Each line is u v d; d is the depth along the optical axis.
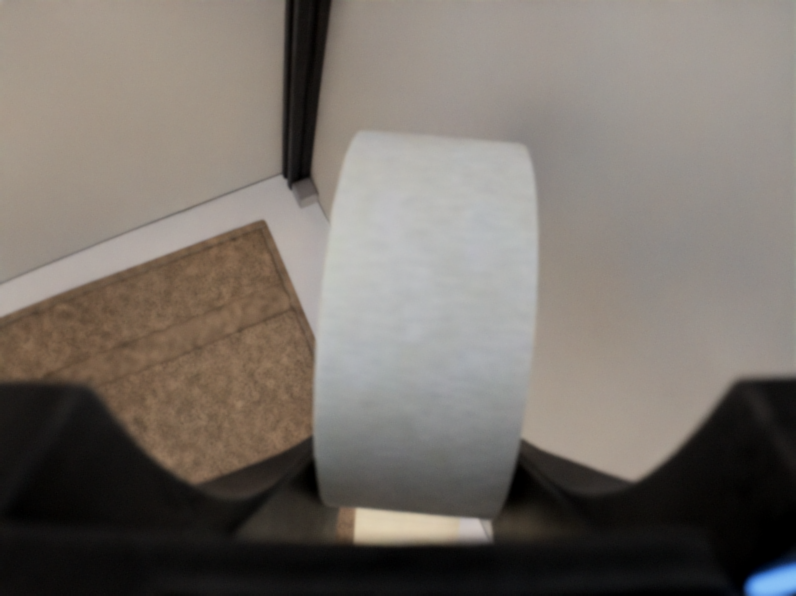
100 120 0.326
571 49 0.161
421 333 0.089
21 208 0.363
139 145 0.370
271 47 0.344
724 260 0.143
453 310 0.089
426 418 0.091
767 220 0.127
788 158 0.115
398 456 0.094
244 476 0.088
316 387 0.090
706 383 0.168
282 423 0.460
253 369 0.466
